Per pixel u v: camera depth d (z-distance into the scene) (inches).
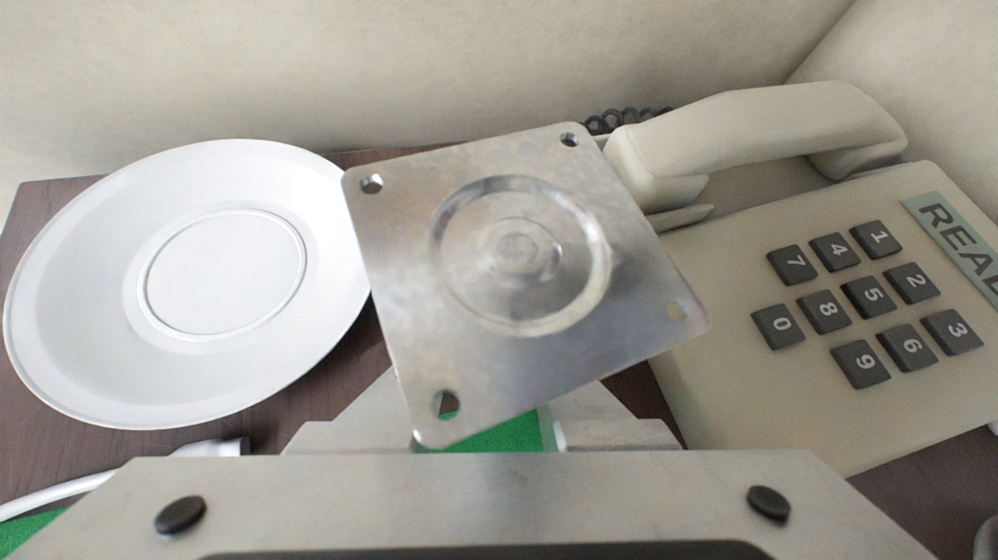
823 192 7.77
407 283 2.61
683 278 2.91
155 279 6.65
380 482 2.50
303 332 6.34
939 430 5.89
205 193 7.43
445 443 2.20
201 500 2.25
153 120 8.04
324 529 2.16
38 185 7.45
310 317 6.53
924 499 6.82
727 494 2.49
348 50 7.73
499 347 2.49
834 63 10.45
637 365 7.29
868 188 7.81
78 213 6.58
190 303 6.54
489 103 9.78
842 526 2.27
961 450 7.32
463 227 2.97
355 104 8.87
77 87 7.12
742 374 6.25
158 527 2.08
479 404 2.32
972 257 7.11
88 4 6.09
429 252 2.76
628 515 2.31
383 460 2.70
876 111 7.27
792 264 6.91
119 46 6.70
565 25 8.39
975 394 6.12
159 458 2.66
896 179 7.91
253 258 7.04
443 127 10.12
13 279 5.91
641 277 2.87
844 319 6.48
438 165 3.11
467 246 2.89
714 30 9.47
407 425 3.40
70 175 8.70
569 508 2.35
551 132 3.44
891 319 6.64
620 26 8.74
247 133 8.85
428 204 2.93
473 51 8.41
